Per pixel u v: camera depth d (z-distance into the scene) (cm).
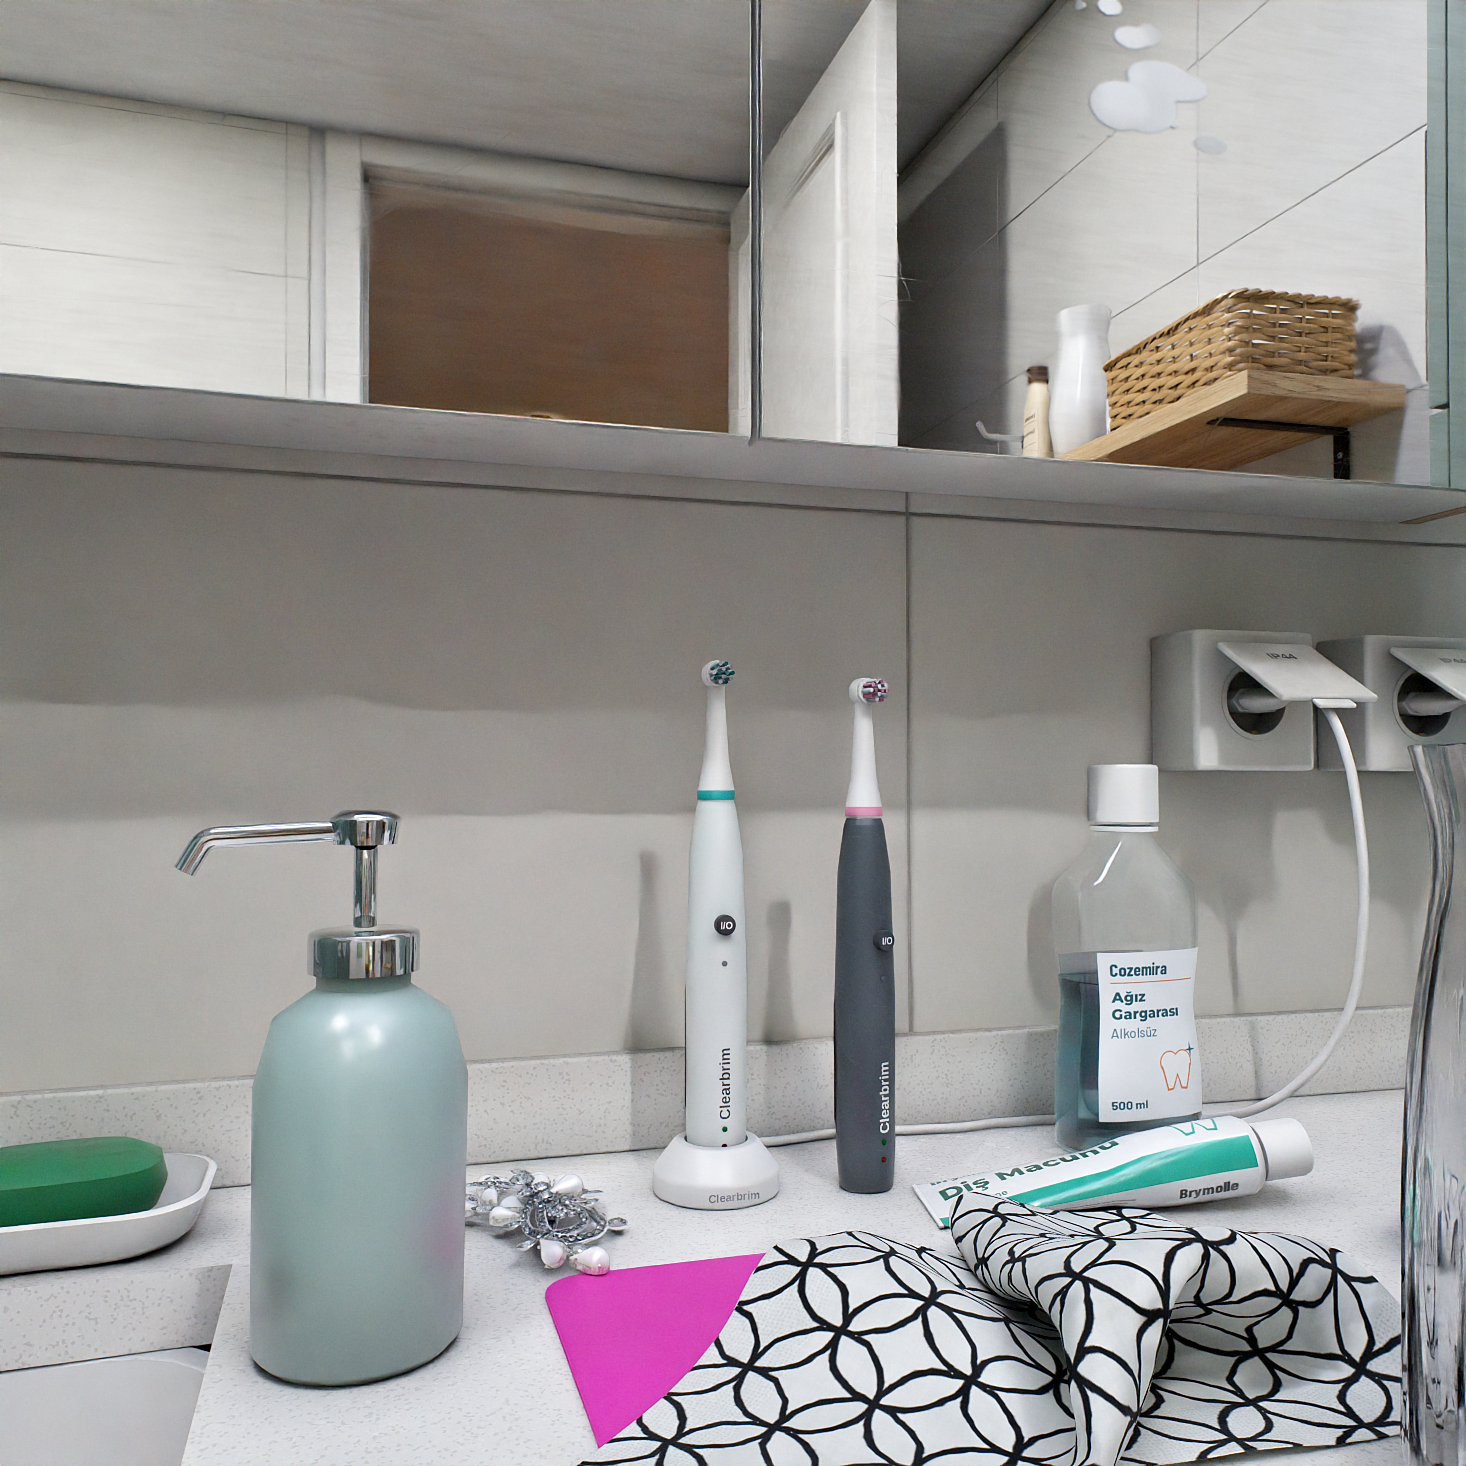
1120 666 77.0
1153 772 66.8
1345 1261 42.6
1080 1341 35.1
